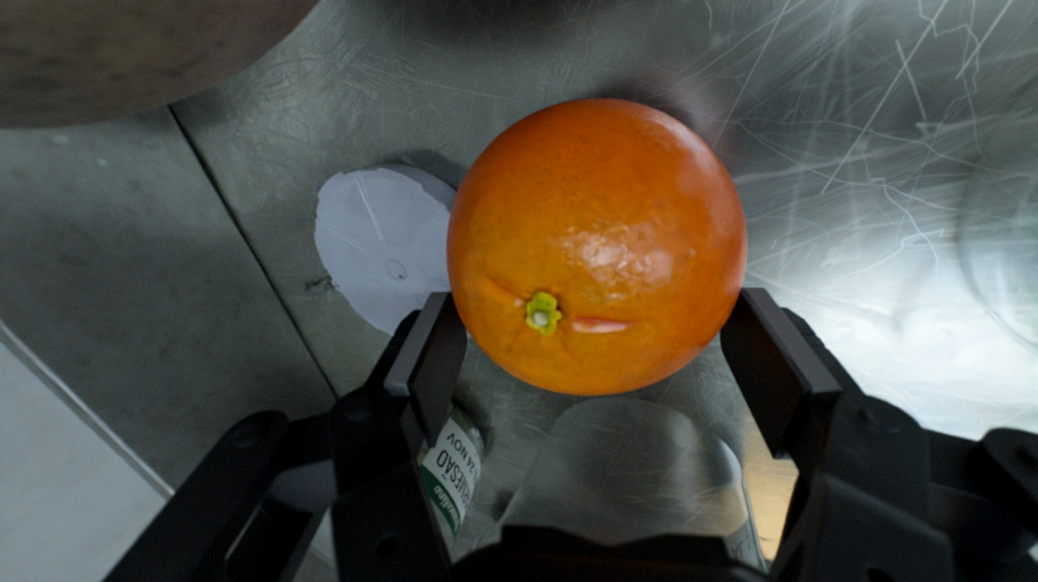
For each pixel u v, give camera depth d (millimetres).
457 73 136
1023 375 120
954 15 88
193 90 61
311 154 179
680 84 113
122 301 183
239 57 57
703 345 89
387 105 152
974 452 61
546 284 74
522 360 85
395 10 132
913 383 133
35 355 159
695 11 104
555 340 79
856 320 129
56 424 180
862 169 108
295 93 165
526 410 219
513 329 81
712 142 118
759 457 175
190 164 205
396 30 136
